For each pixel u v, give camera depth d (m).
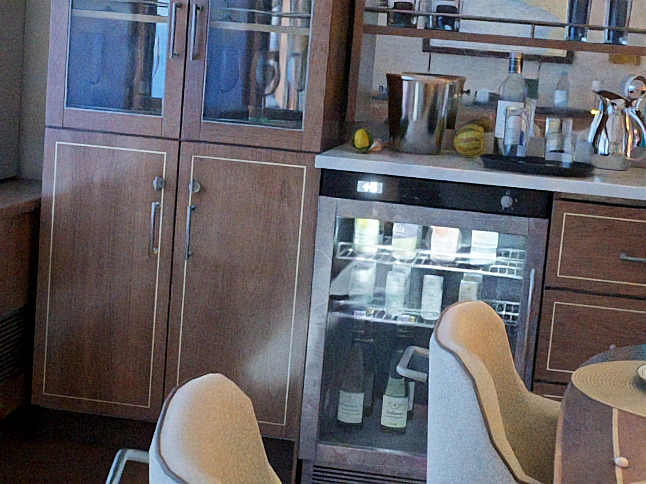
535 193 3.305
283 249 3.615
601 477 1.513
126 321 3.720
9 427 3.830
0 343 3.613
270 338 3.656
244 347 3.672
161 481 1.230
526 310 3.344
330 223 3.400
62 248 3.723
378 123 3.925
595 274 3.303
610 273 3.296
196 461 1.267
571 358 3.341
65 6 3.627
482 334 2.123
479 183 3.382
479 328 2.107
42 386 3.790
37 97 4.116
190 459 1.266
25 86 4.118
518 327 3.354
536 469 2.198
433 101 3.625
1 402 3.671
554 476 1.524
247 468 1.584
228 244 3.640
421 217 3.358
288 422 3.679
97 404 3.769
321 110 3.546
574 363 3.342
